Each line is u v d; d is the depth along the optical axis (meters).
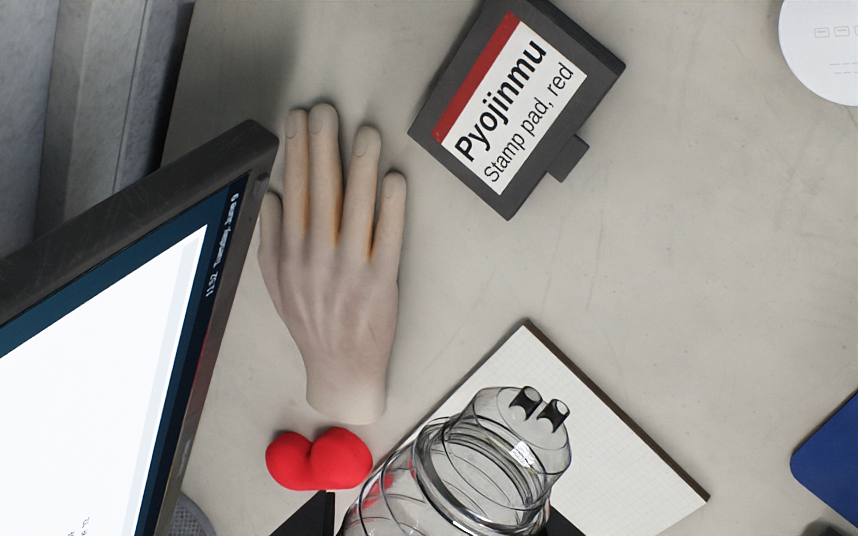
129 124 0.658
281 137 0.664
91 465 0.565
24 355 0.432
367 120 0.620
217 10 0.644
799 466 0.561
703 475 0.606
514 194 0.566
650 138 0.525
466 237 0.621
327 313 0.656
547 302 0.610
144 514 0.694
